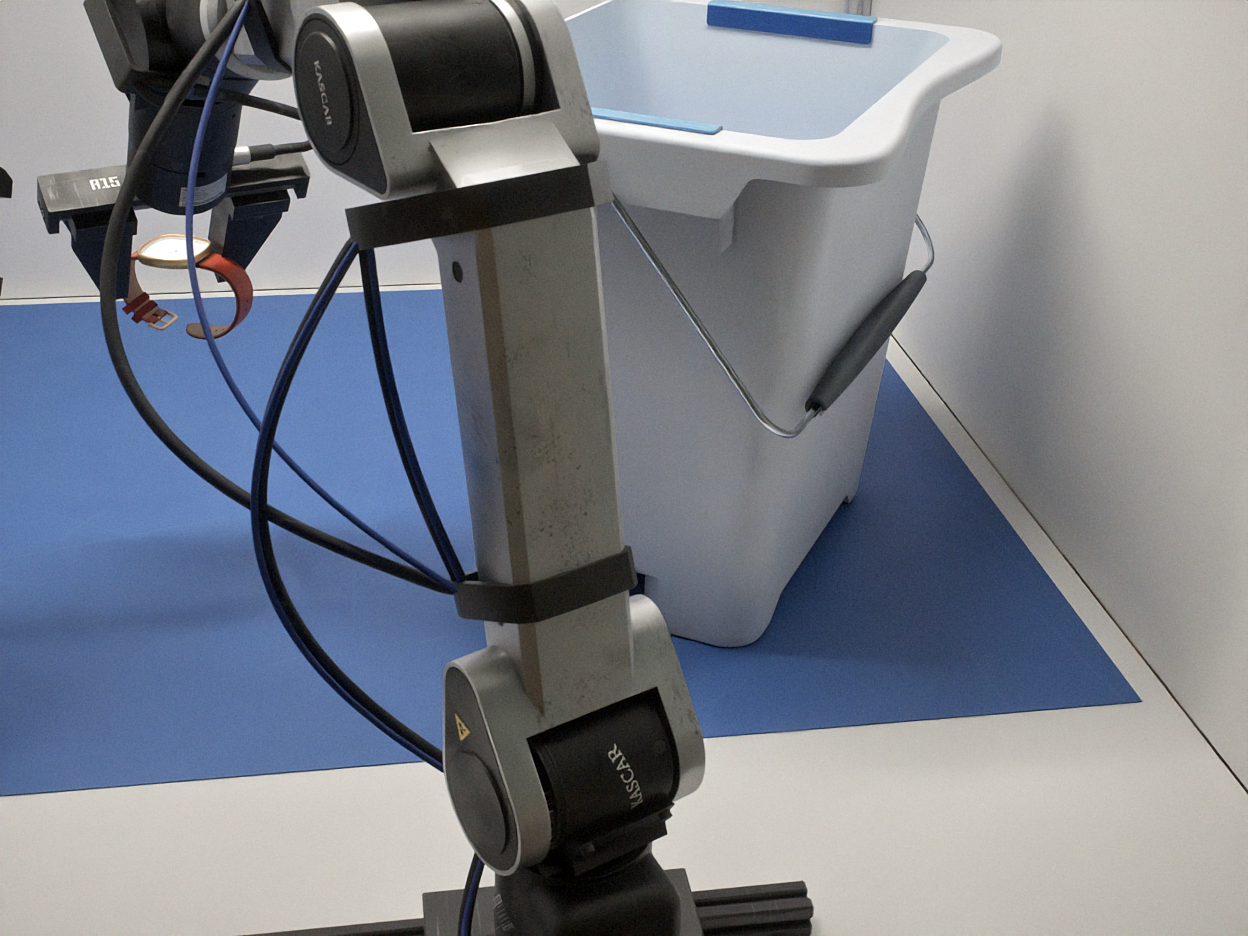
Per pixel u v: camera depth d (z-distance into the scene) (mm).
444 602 1031
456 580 621
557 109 599
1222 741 906
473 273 565
